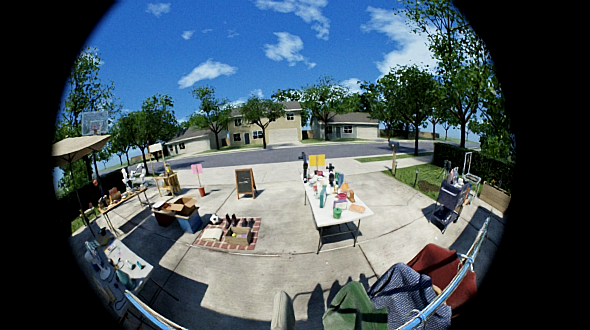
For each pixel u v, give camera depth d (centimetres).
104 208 95.5
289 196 363.1
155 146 319.0
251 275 134.3
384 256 126.1
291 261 157.8
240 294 103.2
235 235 210.0
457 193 82.5
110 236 51.6
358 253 148.7
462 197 80.0
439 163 374.2
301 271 138.8
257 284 120.5
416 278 14.8
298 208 299.6
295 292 107.9
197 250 166.9
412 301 11.1
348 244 171.6
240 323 64.0
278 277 131.8
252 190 359.0
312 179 258.6
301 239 201.4
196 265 135.6
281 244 193.8
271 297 102.2
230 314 73.2
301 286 115.7
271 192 397.1
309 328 59.2
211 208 311.0
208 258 154.8
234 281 121.7
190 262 138.1
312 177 270.1
